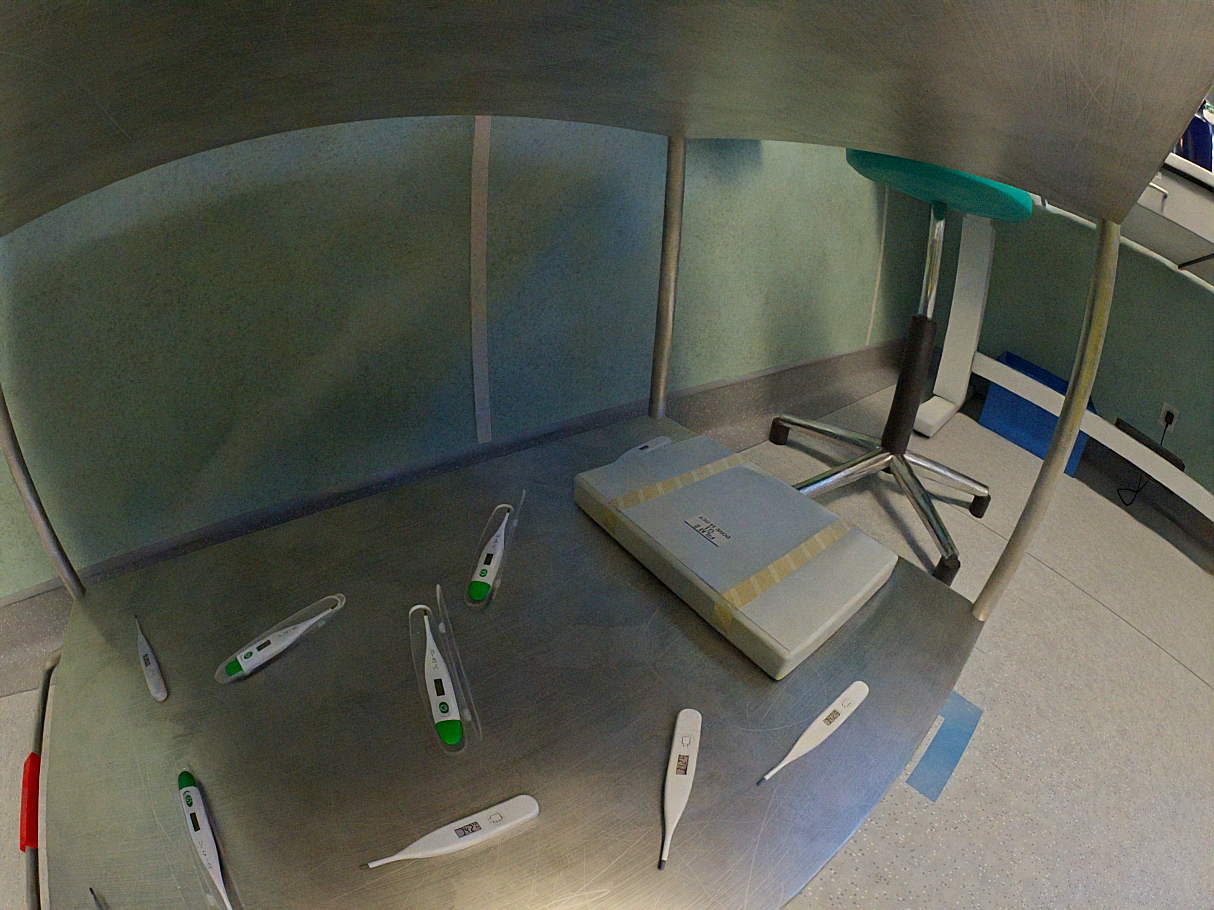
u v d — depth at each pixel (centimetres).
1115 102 5.1
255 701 26.0
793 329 105.8
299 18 9.7
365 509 49.0
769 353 103.4
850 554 40.8
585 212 63.4
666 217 58.4
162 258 31.9
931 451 99.6
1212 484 52.2
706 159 71.0
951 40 8.6
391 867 17.9
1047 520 73.4
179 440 41.1
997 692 40.6
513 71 24.2
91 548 34.0
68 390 27.4
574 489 51.6
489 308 61.6
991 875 19.4
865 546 41.9
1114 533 66.4
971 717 38.5
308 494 55.6
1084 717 31.2
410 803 22.5
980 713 38.6
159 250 31.2
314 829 18.6
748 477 52.2
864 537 43.1
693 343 87.4
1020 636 47.9
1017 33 5.7
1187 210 24.4
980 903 17.1
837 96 21.4
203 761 19.5
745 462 55.0
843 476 73.1
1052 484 27.9
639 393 84.5
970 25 6.9
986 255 93.8
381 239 48.9
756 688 32.4
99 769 13.3
